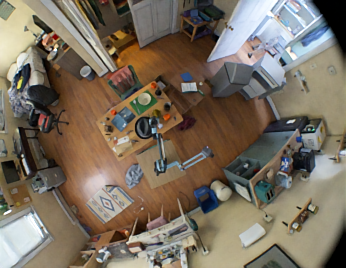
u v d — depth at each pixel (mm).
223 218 1268
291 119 1019
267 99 1534
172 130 1969
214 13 1141
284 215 568
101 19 1198
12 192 1378
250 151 1478
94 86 2227
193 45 1819
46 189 1865
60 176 2280
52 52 1457
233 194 1546
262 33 1206
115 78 1250
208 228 1290
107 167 2205
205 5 1135
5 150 1415
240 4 480
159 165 892
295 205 519
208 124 1847
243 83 1134
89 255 1702
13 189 1427
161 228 1399
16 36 1346
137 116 1325
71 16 711
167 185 2004
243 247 673
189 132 1916
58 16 690
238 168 1433
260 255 457
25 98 1851
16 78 1752
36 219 1565
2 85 1883
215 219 1359
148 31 1643
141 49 2024
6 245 738
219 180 1821
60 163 2444
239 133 1728
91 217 2333
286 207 610
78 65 1899
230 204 1408
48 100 1983
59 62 1554
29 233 1238
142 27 1500
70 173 2390
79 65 1915
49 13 601
